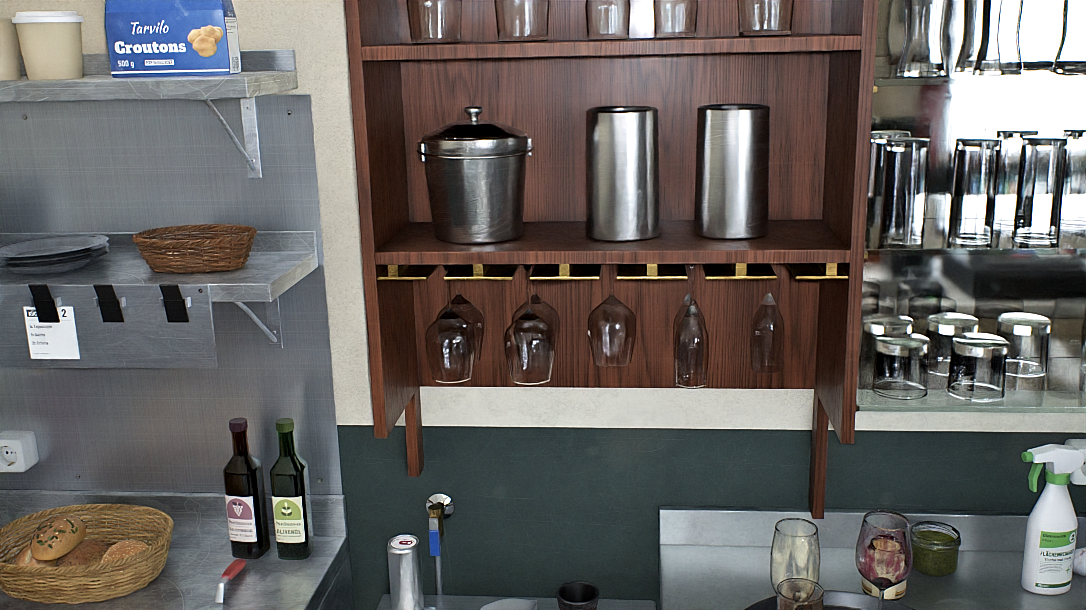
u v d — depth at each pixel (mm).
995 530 1865
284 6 1759
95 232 1883
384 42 1645
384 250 1594
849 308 1543
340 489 1976
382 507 1981
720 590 1769
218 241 1665
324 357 1911
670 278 1555
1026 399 1820
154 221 1872
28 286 1625
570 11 1709
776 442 1880
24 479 2029
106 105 1826
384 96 1645
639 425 1894
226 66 1628
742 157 1575
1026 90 1679
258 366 1926
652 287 1815
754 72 1709
